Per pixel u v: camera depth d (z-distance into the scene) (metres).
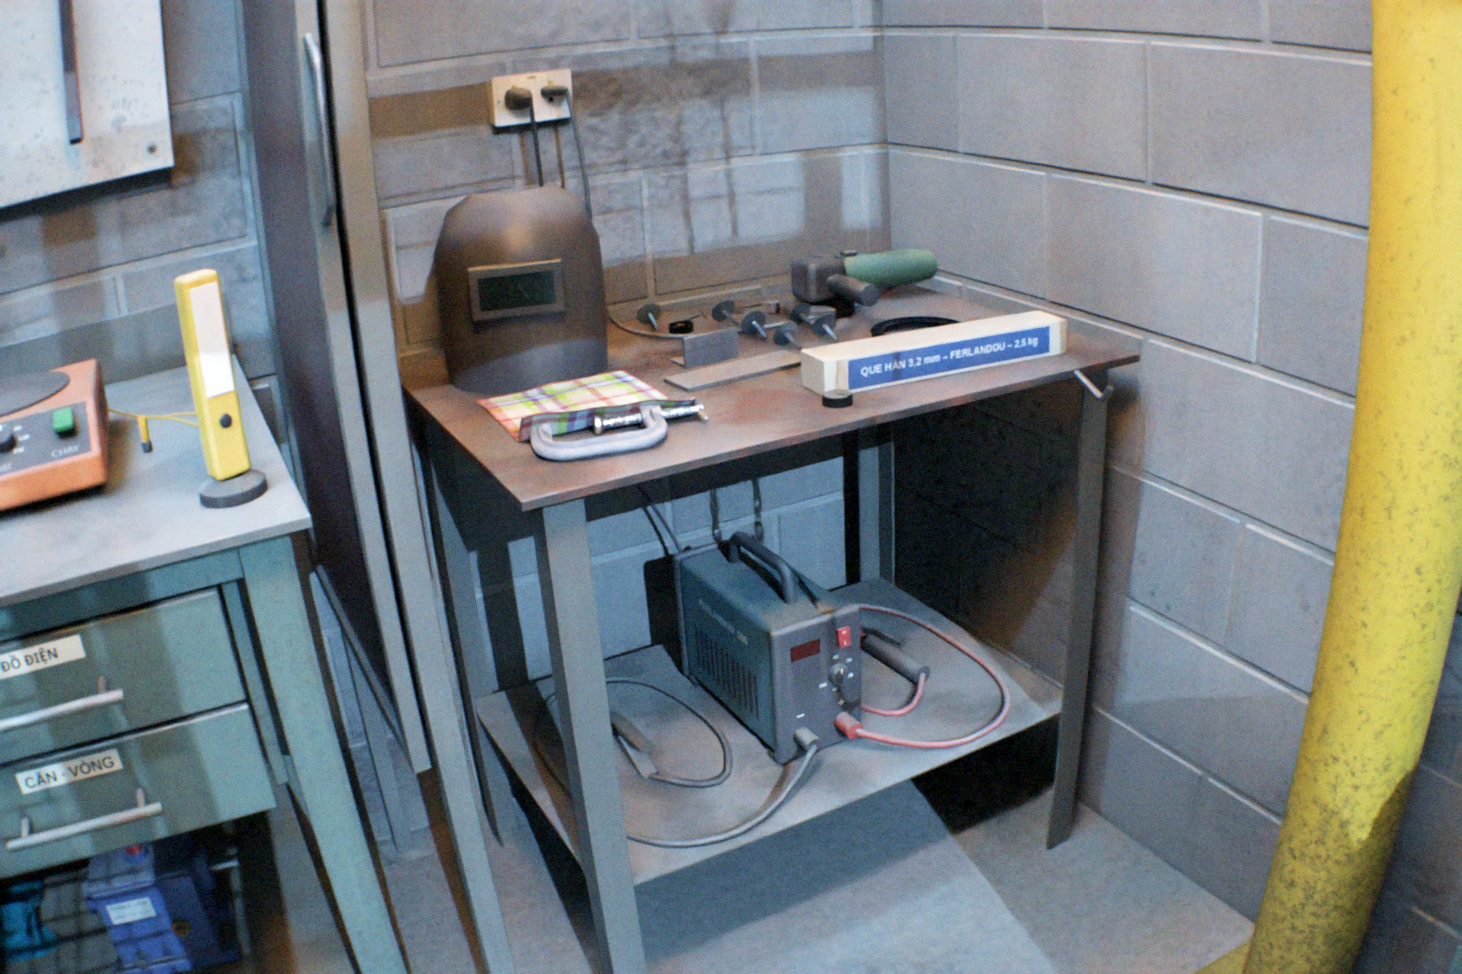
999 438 1.904
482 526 1.833
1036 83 1.614
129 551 0.930
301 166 1.024
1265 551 1.450
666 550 2.013
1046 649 1.914
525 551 1.883
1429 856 1.270
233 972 1.309
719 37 1.769
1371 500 0.992
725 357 1.559
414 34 1.537
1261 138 1.293
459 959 1.640
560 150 1.704
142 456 1.165
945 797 1.965
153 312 1.468
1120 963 1.553
